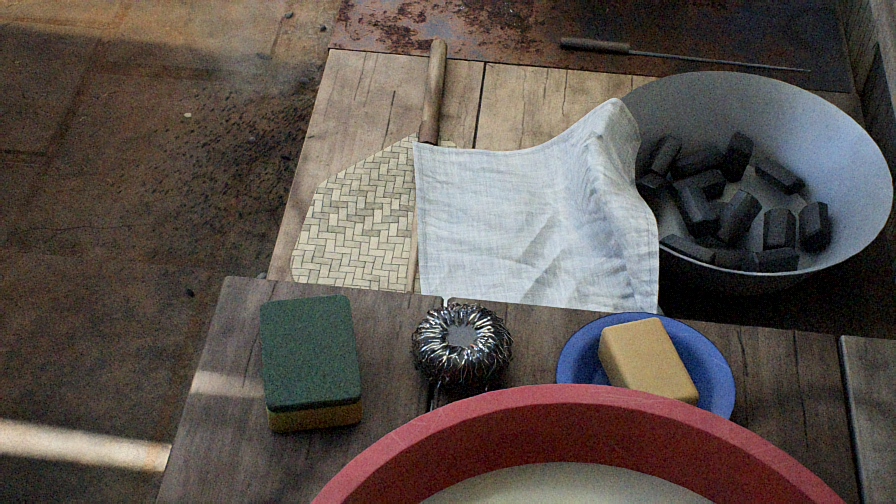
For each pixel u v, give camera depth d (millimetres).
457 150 1198
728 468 701
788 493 676
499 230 1127
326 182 1167
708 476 710
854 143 1128
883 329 1067
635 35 1348
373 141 1219
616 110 1139
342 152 1207
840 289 1098
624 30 1354
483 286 1082
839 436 844
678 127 1189
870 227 1054
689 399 811
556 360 884
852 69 1325
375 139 1221
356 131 1229
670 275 1091
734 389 844
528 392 707
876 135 1312
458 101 1264
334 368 833
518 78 1294
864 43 1395
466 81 1287
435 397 860
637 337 843
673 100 1178
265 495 801
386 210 1144
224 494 801
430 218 1132
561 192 1167
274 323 858
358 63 1303
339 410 823
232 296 918
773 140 1185
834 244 1102
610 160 1098
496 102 1266
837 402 864
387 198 1154
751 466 687
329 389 820
